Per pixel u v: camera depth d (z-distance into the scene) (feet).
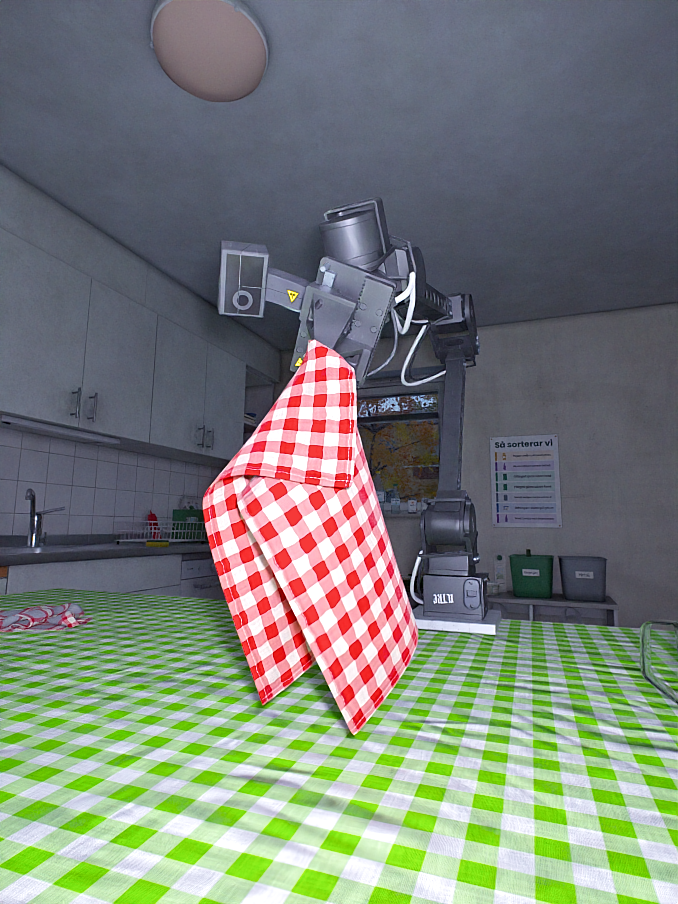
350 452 1.228
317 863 0.832
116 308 8.417
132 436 8.628
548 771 1.157
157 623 2.812
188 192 7.255
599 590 9.406
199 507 10.874
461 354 3.326
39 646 2.257
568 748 1.280
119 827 0.923
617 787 1.090
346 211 1.804
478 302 10.672
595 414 10.824
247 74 4.993
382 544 1.328
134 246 8.689
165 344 9.486
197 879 0.791
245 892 0.764
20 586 5.821
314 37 4.927
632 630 2.792
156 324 9.285
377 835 0.909
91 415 7.860
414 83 5.423
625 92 5.500
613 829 0.937
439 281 9.783
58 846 0.867
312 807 0.997
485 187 7.064
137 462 10.265
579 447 10.847
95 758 1.192
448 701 1.614
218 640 2.420
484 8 4.630
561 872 0.818
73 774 1.115
